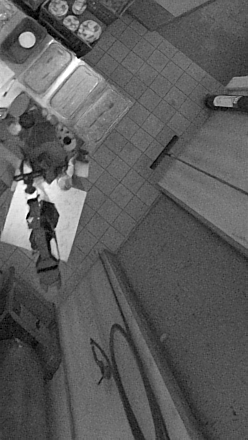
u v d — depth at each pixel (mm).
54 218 1191
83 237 1815
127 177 1856
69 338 1512
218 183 1424
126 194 1845
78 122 1049
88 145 1041
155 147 1877
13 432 1004
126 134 1884
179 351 1091
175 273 1346
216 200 1360
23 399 1121
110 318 1382
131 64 1932
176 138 1838
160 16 1699
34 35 1077
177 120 1897
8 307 1451
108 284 1557
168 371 1034
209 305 1119
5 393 1129
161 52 1943
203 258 1282
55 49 1075
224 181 1316
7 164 1856
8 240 1189
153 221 1724
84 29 1563
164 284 1353
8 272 1789
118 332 1289
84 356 1350
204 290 1177
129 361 1150
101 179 1853
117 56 1937
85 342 1404
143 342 1158
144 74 1926
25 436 1005
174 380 1010
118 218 1829
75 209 1204
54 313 1687
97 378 1213
